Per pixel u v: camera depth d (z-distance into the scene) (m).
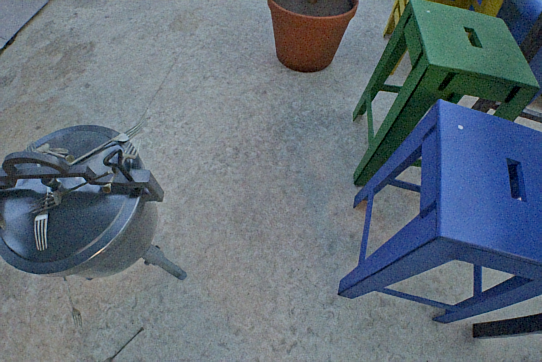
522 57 0.549
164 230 0.818
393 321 0.714
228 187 0.888
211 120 1.013
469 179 0.396
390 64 0.820
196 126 0.999
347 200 0.876
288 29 0.970
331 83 1.115
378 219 0.848
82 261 0.410
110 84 1.095
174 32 1.257
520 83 0.508
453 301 0.737
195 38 1.236
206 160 0.933
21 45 1.240
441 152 0.417
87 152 0.489
